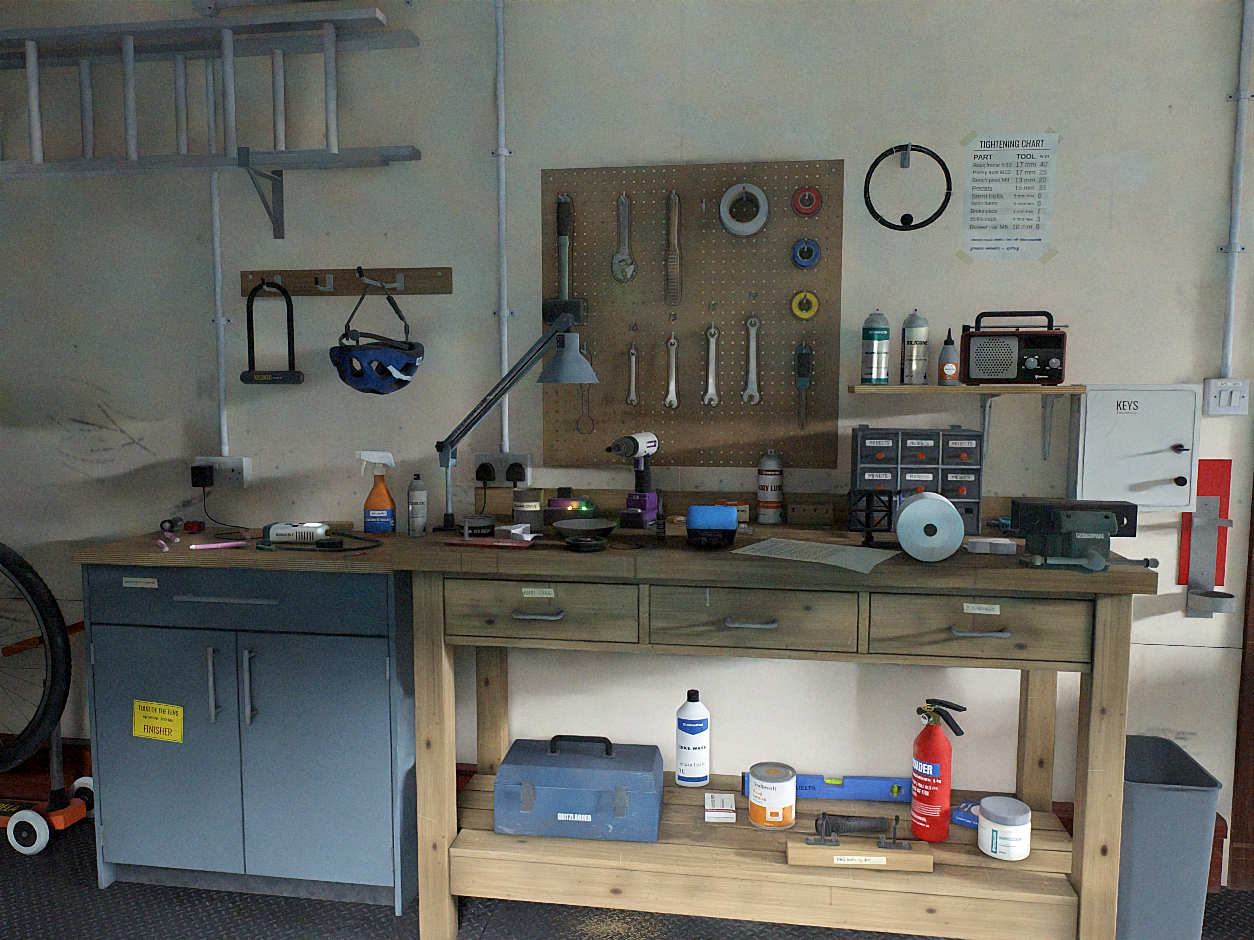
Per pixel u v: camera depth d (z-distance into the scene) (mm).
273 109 2414
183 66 2451
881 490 1955
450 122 2417
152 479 2639
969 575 1764
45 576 2719
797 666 2413
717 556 1867
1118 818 1793
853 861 1933
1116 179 2193
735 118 2310
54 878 2328
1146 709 2293
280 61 2407
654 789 2029
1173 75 2155
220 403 2561
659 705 2478
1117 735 1779
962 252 2257
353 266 2492
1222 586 2241
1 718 2786
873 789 2247
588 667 2497
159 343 2597
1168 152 2171
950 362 2153
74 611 2714
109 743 2235
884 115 2257
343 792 2155
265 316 2543
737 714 2448
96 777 2249
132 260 2586
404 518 2537
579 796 2048
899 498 2109
